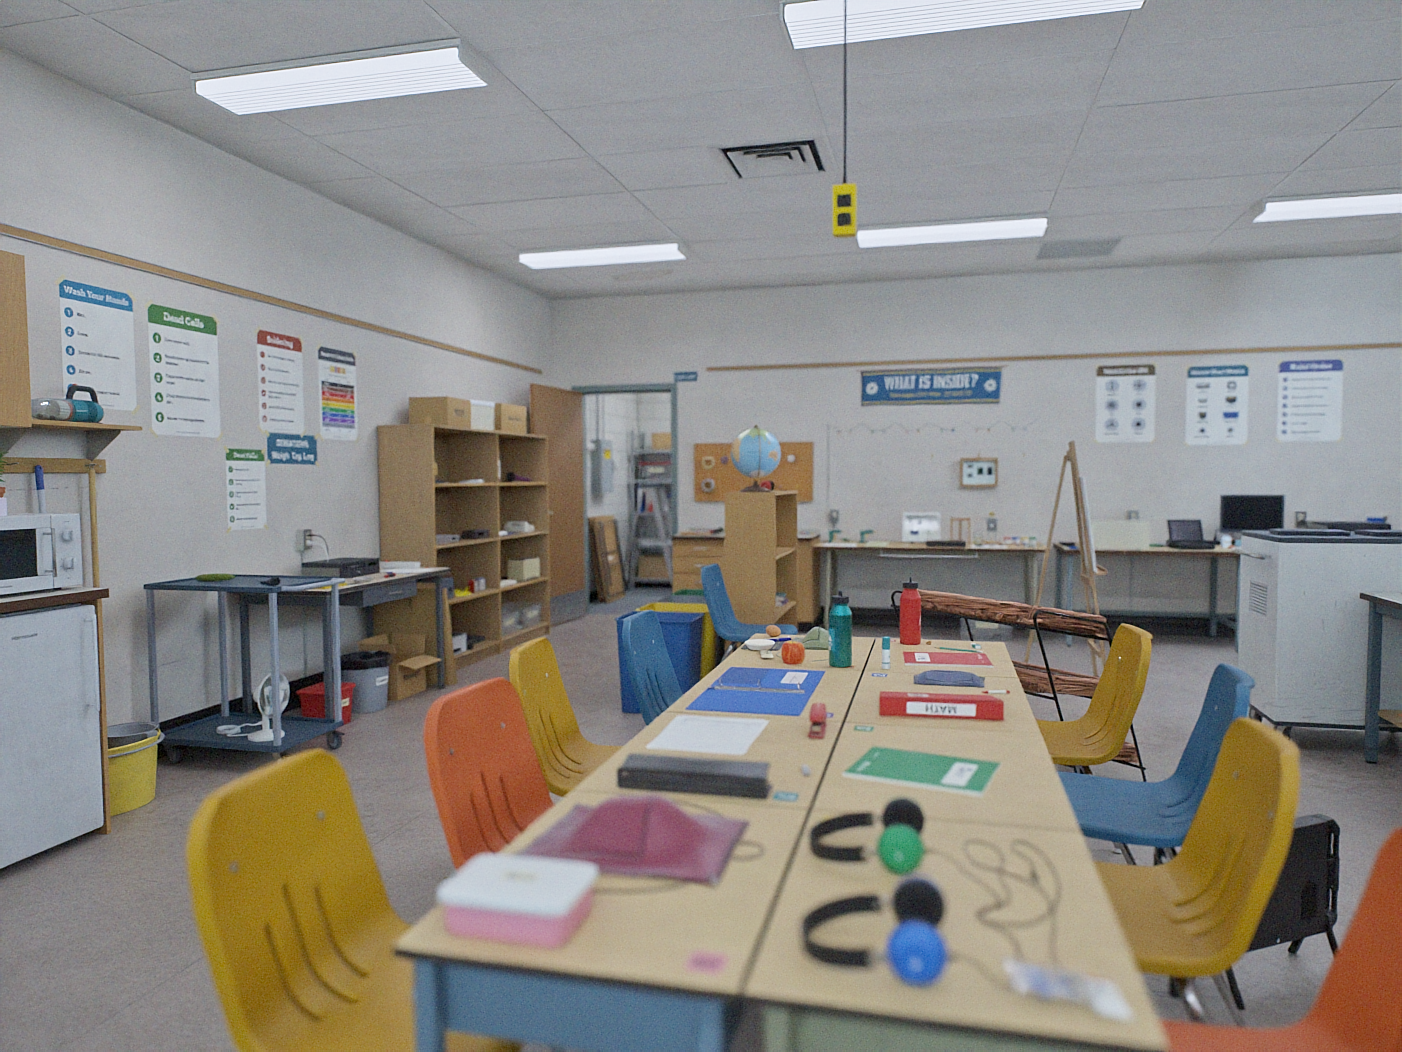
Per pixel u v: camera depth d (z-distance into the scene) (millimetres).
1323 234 6426
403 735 4656
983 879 1340
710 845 1417
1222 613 7327
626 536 10797
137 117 4173
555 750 2715
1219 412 7299
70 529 3271
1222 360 7276
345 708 4861
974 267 7379
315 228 5370
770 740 2057
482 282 7340
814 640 3175
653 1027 1124
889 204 5674
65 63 3702
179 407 4415
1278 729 4378
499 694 2241
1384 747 4360
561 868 1240
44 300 3746
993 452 7727
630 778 1736
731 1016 1149
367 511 5882
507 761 2223
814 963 1111
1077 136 4555
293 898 1543
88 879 2988
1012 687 2563
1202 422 7332
